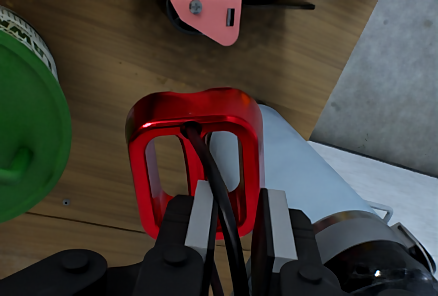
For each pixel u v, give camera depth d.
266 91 0.461
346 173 1.338
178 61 0.423
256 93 0.459
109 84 0.416
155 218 0.189
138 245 0.504
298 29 0.440
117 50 0.405
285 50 0.446
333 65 0.467
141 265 0.092
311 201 0.299
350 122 1.568
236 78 0.446
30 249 0.471
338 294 0.091
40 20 0.378
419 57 1.524
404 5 1.424
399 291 0.094
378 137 1.628
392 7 1.417
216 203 0.121
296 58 0.453
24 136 0.296
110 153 0.447
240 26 0.424
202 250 0.102
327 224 0.278
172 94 0.189
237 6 0.353
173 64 0.423
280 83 0.461
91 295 0.086
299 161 0.341
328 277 0.095
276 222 0.116
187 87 0.437
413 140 1.677
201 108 0.176
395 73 1.527
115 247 0.497
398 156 1.692
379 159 1.636
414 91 1.580
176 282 0.088
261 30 0.431
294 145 0.365
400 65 1.518
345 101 1.525
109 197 0.468
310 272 0.094
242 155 0.178
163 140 0.455
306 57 0.455
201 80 0.438
